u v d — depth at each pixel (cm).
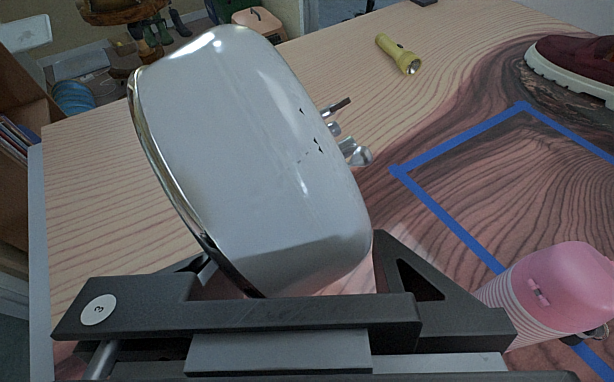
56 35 244.8
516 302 26.8
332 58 75.2
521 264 26.9
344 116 62.3
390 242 11.3
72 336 7.0
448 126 58.8
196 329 6.7
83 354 7.7
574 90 62.4
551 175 50.6
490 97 63.1
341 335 6.4
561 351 35.8
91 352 7.6
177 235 48.1
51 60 253.4
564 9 77.7
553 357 35.5
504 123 58.4
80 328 7.0
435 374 5.4
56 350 39.1
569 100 61.2
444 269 42.3
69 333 6.9
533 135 56.2
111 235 48.8
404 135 58.1
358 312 6.5
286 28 235.4
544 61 65.1
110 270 45.2
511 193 49.0
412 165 53.6
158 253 46.4
